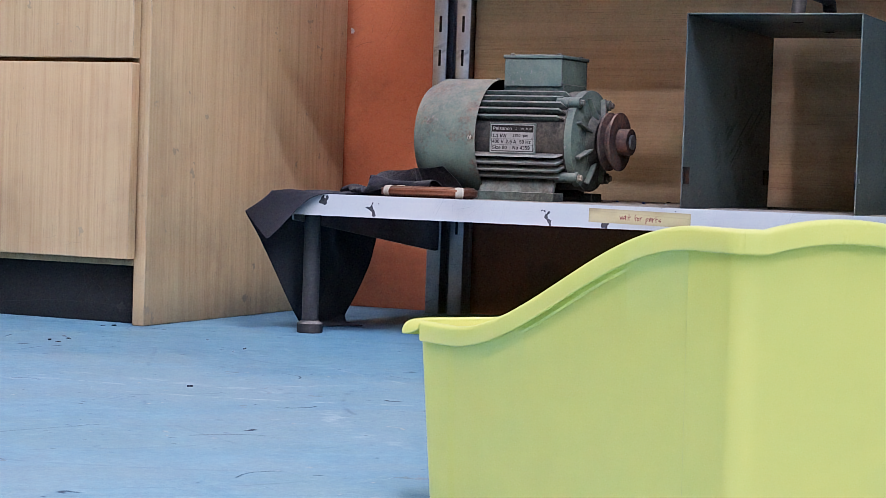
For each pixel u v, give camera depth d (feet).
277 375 6.895
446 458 4.281
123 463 4.815
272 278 9.687
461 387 4.220
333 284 9.153
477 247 10.075
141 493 4.397
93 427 5.430
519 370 4.019
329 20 10.086
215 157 9.157
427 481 4.698
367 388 6.590
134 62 8.669
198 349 7.730
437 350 4.294
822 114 9.238
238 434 5.389
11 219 8.875
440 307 10.017
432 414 4.325
